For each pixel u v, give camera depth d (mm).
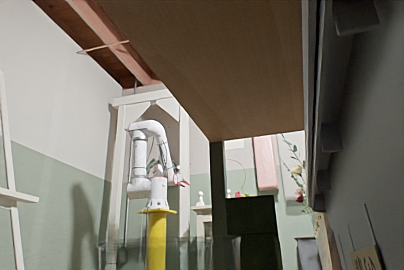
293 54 680
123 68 3709
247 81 770
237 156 2953
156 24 583
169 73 728
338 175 307
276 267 656
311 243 2246
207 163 3010
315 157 273
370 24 116
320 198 494
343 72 188
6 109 1975
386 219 182
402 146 135
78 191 2670
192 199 2922
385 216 183
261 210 705
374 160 178
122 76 3858
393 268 187
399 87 118
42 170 2321
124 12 554
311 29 136
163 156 2231
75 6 2518
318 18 135
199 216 2382
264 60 695
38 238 2198
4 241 1940
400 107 122
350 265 378
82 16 2619
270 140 2770
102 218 2939
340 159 276
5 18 2178
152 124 2252
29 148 2233
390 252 187
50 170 2397
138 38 617
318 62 156
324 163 354
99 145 3048
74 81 2820
